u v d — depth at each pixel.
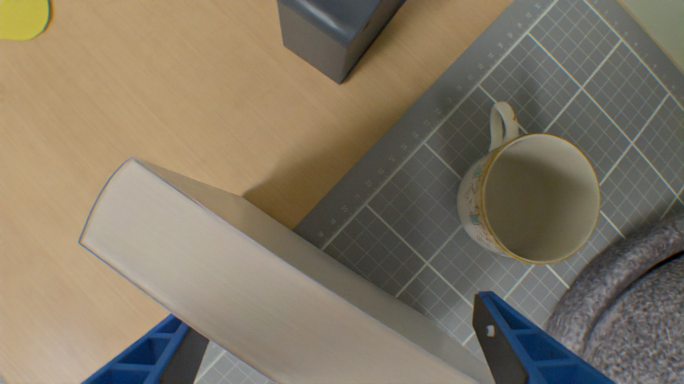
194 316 0.115
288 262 0.119
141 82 0.305
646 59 0.326
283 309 0.116
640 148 0.322
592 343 0.281
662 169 0.323
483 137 0.315
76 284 0.297
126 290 0.299
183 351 0.113
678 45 0.318
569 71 0.321
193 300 0.115
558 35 0.321
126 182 0.115
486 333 0.129
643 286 0.280
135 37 0.306
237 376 0.298
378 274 0.307
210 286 0.115
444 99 0.314
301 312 0.116
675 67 0.327
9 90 0.298
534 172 0.303
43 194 0.297
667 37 0.321
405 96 0.316
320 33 0.242
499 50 0.318
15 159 0.297
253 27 0.311
